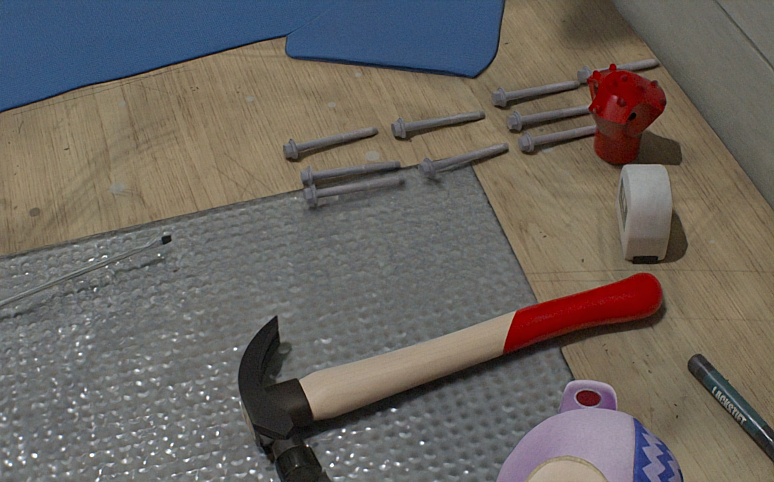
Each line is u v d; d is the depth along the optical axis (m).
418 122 1.129
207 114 1.159
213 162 1.114
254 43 1.231
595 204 1.073
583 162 1.108
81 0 1.284
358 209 1.071
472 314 0.991
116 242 1.049
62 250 1.043
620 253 1.033
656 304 0.970
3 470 0.891
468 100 1.167
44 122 1.157
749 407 0.904
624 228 1.019
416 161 1.111
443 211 1.069
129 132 1.144
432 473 0.890
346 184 1.092
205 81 1.192
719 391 0.919
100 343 0.974
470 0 1.270
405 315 0.991
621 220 1.035
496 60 1.208
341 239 1.048
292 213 1.069
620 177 1.038
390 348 0.969
